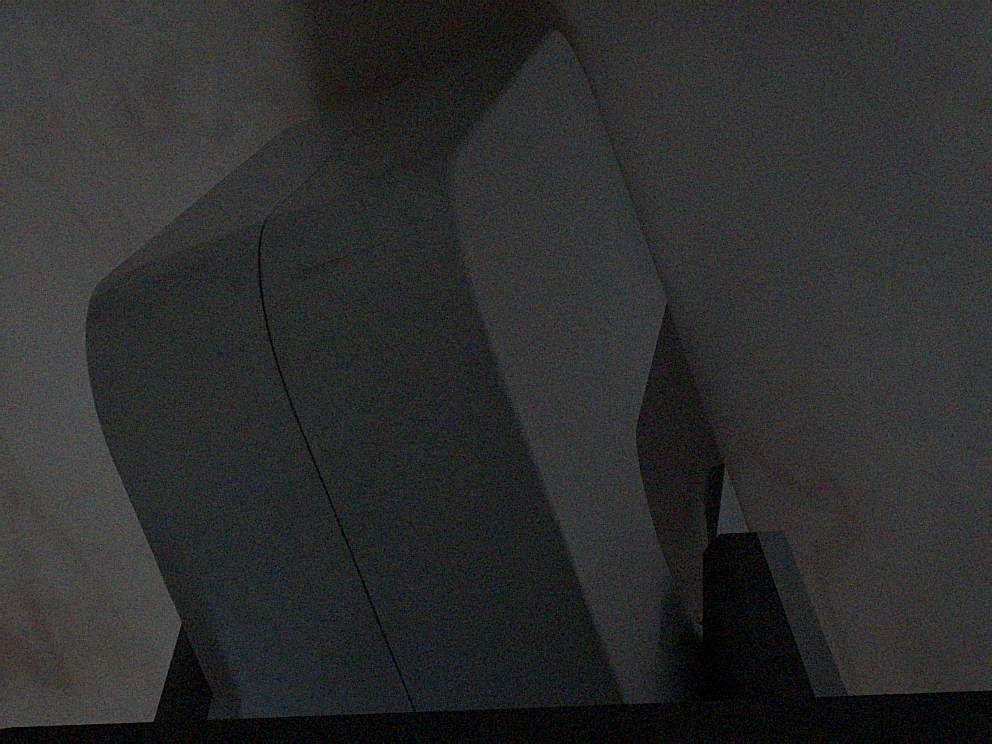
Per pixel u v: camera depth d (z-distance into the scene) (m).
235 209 0.227
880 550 0.305
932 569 0.304
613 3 0.289
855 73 0.284
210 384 0.202
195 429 0.203
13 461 0.335
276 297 0.200
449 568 0.201
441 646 0.204
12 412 0.332
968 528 0.300
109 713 0.346
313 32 0.300
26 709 0.349
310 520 0.203
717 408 0.304
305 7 0.300
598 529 0.212
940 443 0.297
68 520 0.336
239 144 0.309
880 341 0.295
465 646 0.204
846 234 0.291
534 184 0.234
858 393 0.298
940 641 0.307
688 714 0.179
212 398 0.202
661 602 0.231
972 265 0.288
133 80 0.309
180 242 0.219
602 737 0.177
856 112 0.286
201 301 0.204
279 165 0.250
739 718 0.177
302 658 0.208
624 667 0.205
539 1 0.291
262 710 0.212
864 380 0.297
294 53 0.302
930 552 0.303
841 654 0.311
